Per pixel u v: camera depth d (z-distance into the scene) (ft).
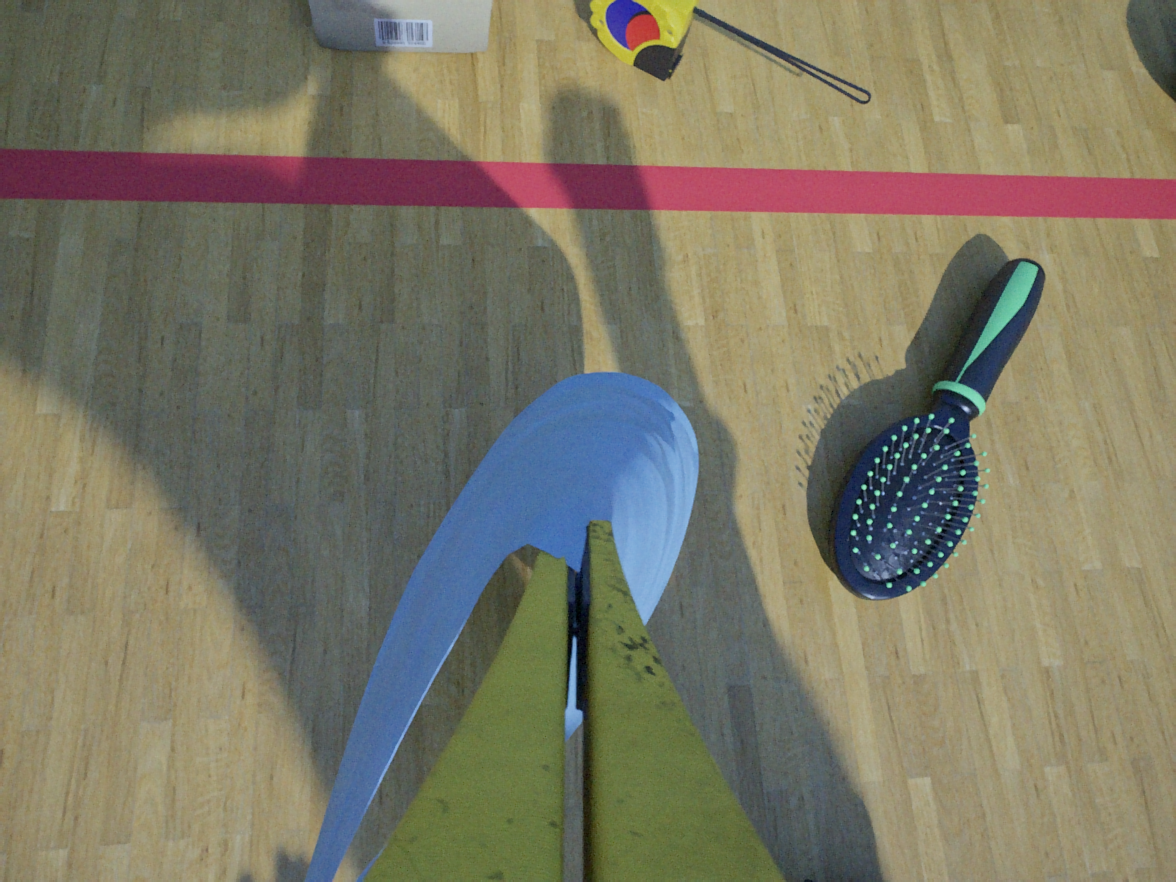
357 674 1.284
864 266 1.649
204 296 1.442
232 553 1.315
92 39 1.571
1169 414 1.638
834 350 1.580
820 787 1.325
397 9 1.557
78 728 1.209
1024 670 1.433
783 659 1.382
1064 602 1.482
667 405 1.045
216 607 1.286
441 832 0.270
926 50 1.852
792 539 1.450
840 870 1.291
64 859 1.157
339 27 1.583
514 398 1.461
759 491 1.469
